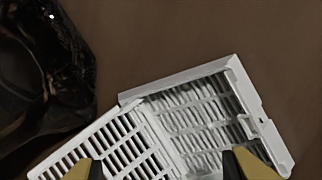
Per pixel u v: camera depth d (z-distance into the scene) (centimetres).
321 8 9.2
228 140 12.2
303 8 9.4
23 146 18.0
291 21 9.7
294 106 10.7
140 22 11.9
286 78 10.5
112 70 13.3
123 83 13.3
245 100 10.7
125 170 12.5
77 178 9.3
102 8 12.3
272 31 10.1
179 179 13.2
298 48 9.9
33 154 17.9
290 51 10.1
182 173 13.1
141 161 12.7
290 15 9.6
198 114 12.3
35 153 17.8
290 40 9.9
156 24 11.6
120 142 12.5
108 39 12.7
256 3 9.9
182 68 11.9
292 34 9.8
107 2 12.1
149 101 13.1
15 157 18.8
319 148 10.9
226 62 10.6
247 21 10.3
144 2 11.5
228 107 11.6
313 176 11.4
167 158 13.1
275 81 10.7
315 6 9.3
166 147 12.9
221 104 11.7
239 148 10.3
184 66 11.8
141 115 12.8
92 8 12.5
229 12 10.4
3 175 20.3
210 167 13.0
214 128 12.2
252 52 10.6
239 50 10.7
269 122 11.1
